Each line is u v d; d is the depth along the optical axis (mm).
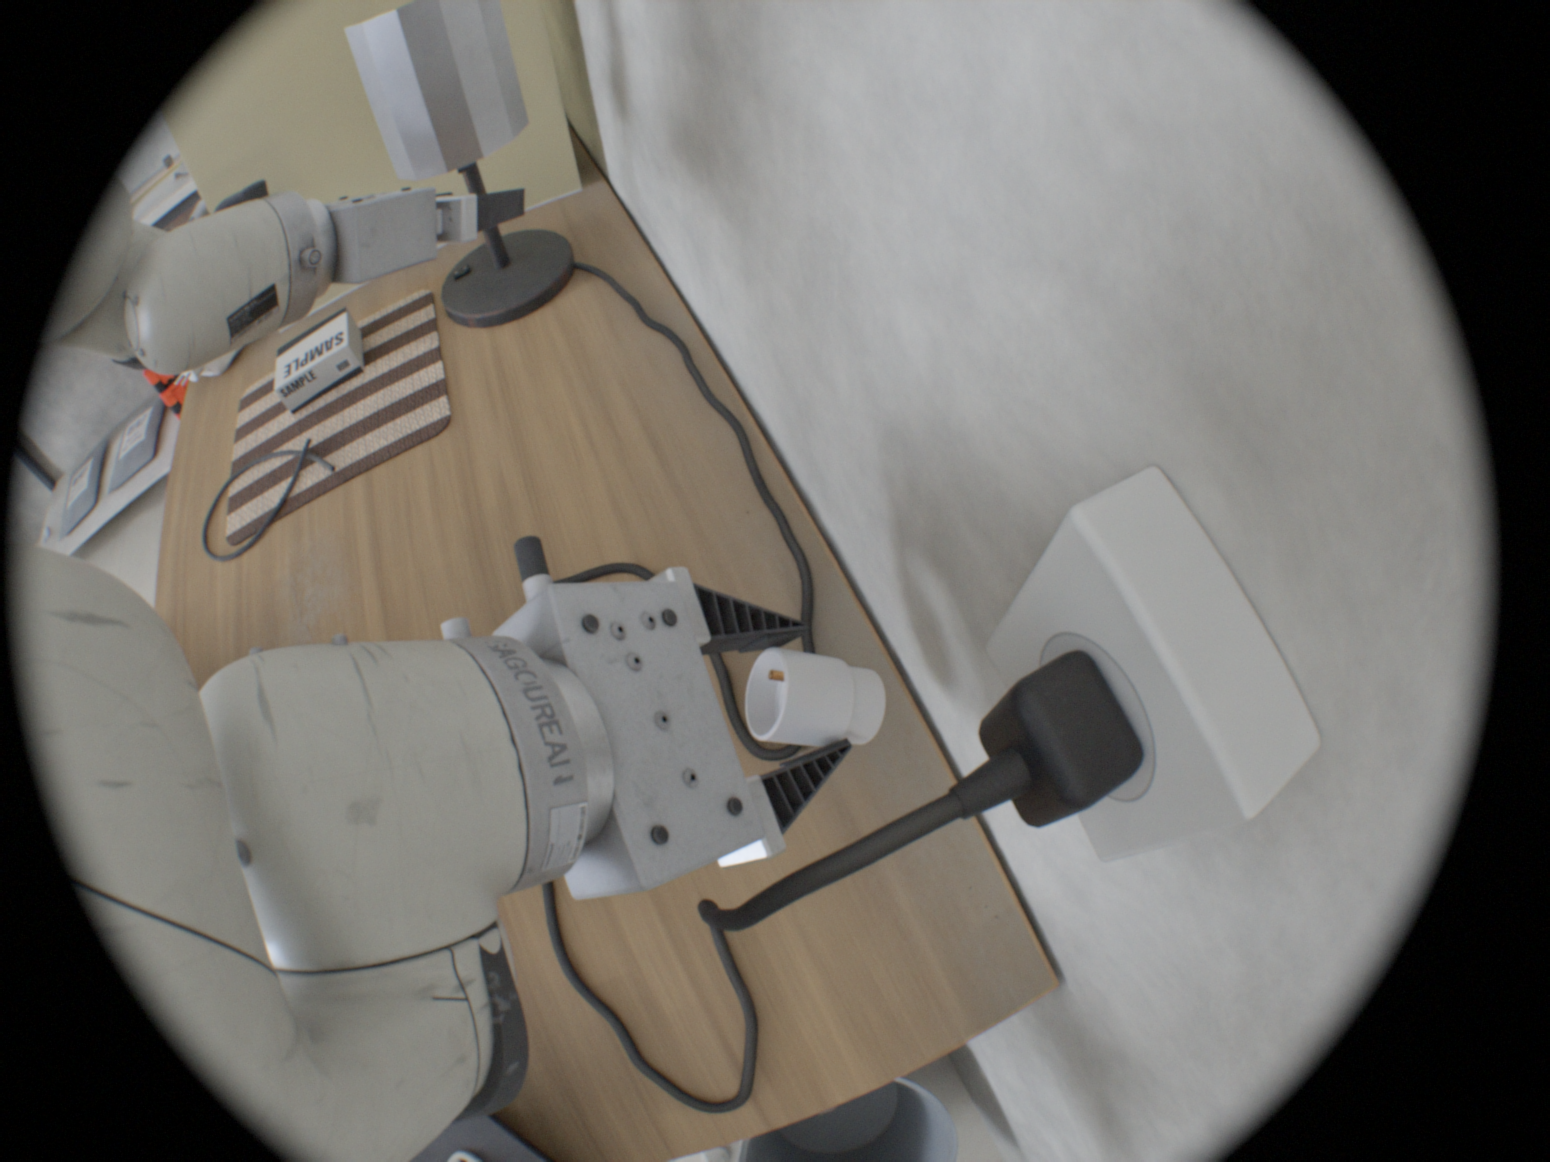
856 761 386
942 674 356
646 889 188
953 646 327
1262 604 126
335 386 553
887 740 390
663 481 482
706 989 327
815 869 151
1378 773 94
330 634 438
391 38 309
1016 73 125
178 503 515
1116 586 135
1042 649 177
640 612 236
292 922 106
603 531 465
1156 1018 218
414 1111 81
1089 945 274
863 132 205
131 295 183
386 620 441
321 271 276
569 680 198
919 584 341
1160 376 135
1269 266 90
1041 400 187
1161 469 148
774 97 250
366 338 587
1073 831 262
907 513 321
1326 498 98
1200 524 141
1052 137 129
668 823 204
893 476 319
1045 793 145
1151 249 119
